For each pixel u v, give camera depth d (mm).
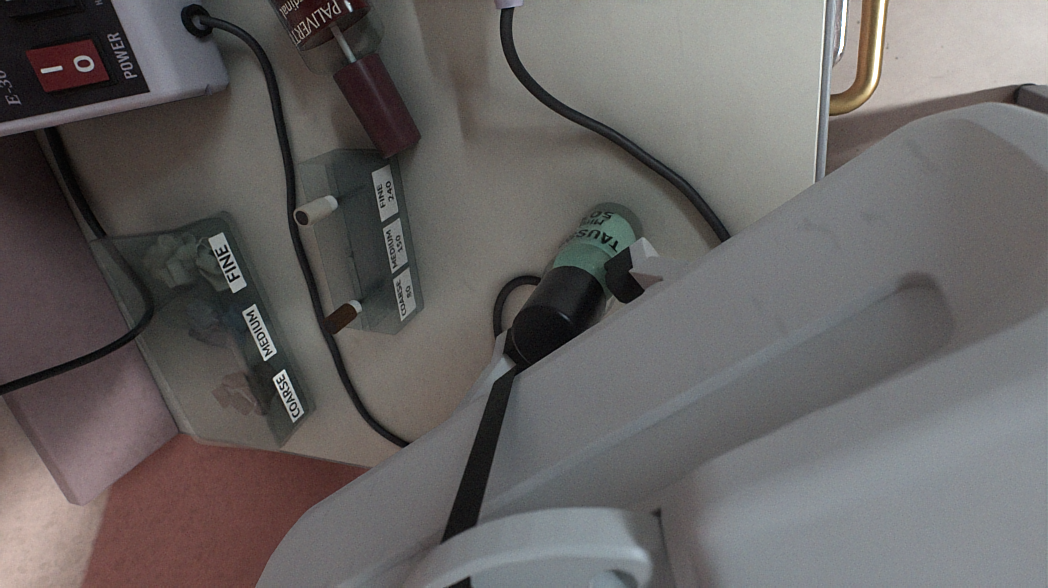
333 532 142
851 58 901
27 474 343
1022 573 56
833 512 55
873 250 87
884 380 70
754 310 96
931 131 97
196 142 283
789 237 104
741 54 183
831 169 980
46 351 330
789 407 80
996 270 68
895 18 860
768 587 60
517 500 106
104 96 224
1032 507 53
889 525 55
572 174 221
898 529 55
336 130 250
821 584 59
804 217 105
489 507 108
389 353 299
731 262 110
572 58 202
